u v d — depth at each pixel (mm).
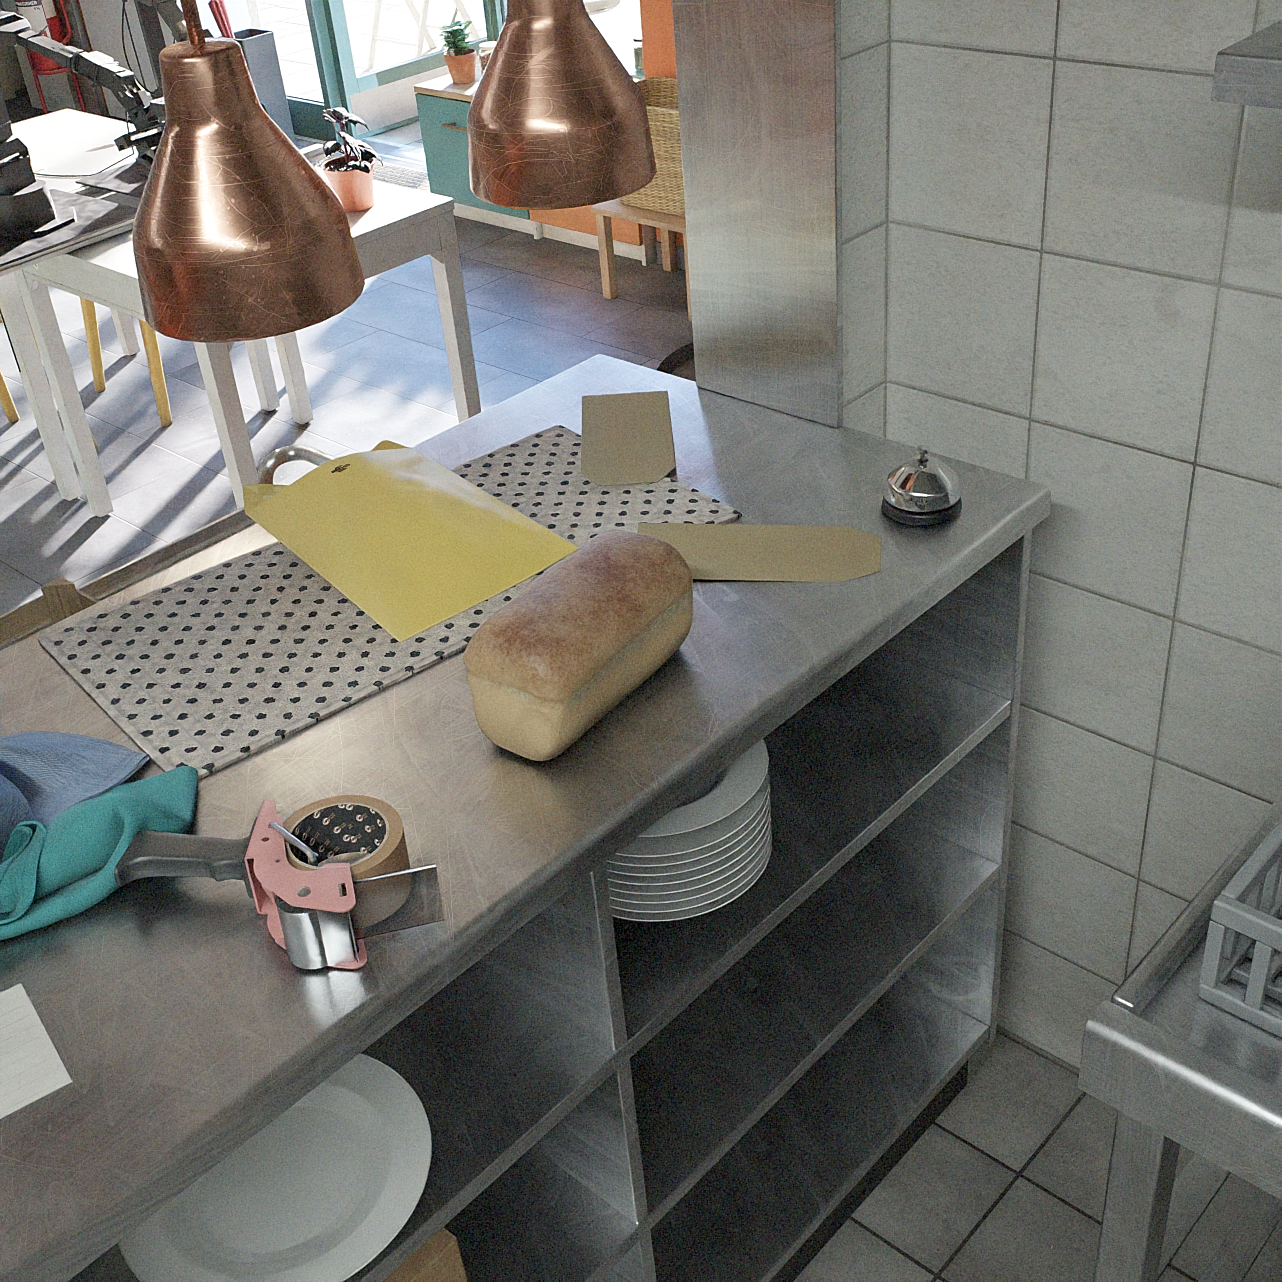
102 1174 1002
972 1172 2103
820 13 1575
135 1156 1012
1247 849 1261
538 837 1247
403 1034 1461
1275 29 1179
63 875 1206
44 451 4302
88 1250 980
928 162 1704
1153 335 1614
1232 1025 1138
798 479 1725
